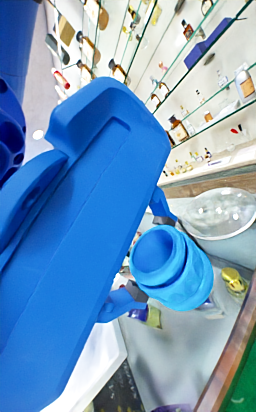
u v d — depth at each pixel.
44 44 0.940
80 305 0.052
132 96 0.067
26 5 0.053
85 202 0.056
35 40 0.865
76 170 0.057
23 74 0.084
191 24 0.456
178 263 0.062
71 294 0.050
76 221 0.054
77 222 0.054
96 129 0.060
